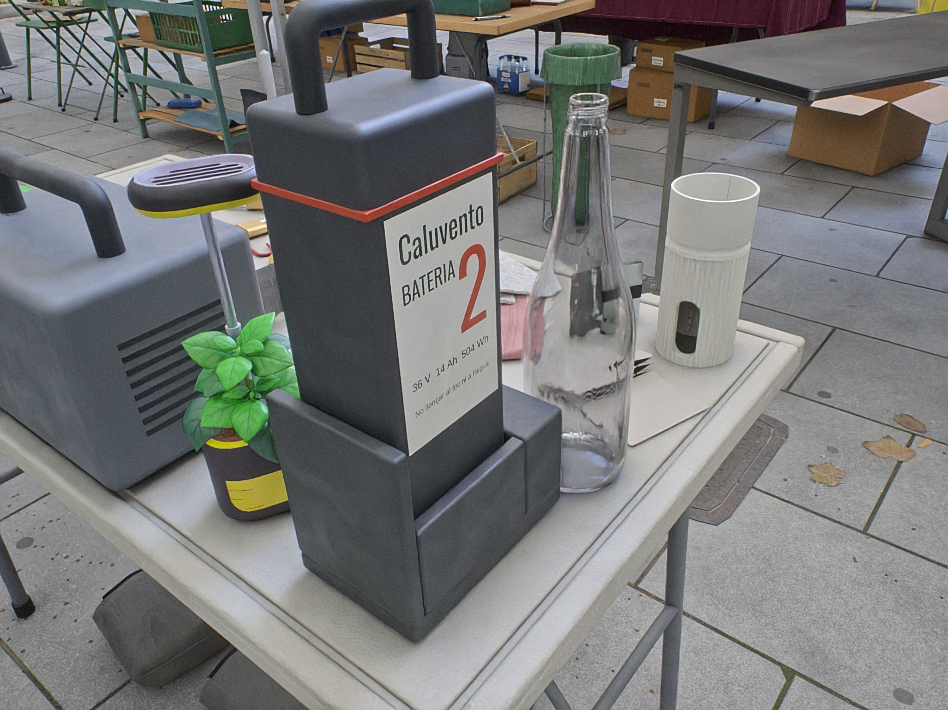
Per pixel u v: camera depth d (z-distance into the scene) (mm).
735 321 773
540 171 3517
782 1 3498
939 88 3275
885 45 1950
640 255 2716
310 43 358
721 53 1964
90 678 1351
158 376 632
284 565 581
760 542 1553
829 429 1850
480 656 507
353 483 465
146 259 606
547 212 3093
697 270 731
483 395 504
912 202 3018
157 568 599
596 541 594
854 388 1987
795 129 3474
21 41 7032
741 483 1697
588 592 548
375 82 425
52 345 565
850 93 1659
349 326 419
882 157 3256
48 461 699
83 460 647
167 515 633
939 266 2548
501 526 553
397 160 374
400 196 384
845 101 3170
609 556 576
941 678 1287
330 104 387
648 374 771
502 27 2545
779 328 2255
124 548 630
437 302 434
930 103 3151
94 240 605
